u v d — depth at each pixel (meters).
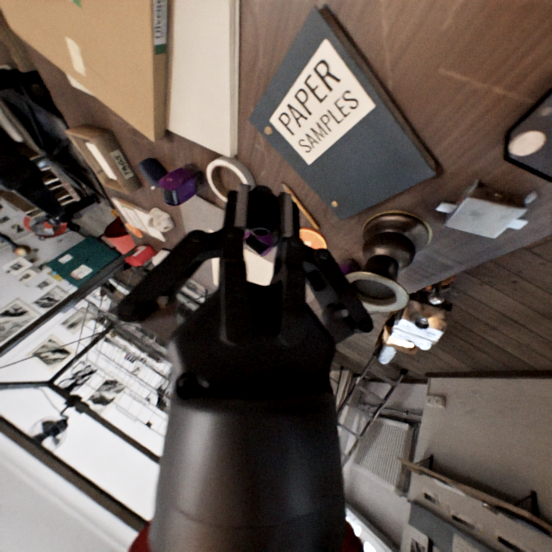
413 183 0.256
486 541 1.323
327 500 0.072
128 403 4.437
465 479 1.586
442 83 0.204
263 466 0.068
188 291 1.621
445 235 0.307
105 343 4.843
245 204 0.137
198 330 0.102
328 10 0.203
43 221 4.948
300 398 0.082
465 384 1.999
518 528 1.252
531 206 0.239
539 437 1.401
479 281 1.305
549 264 1.060
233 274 0.110
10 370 4.280
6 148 0.726
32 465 3.720
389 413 2.711
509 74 0.182
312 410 0.080
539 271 1.105
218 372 0.097
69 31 0.319
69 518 3.375
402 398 2.683
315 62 0.218
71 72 0.378
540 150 0.160
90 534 3.343
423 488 1.776
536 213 0.241
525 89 0.184
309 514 0.067
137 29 0.270
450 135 0.228
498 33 0.171
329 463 0.077
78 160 0.846
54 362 4.487
